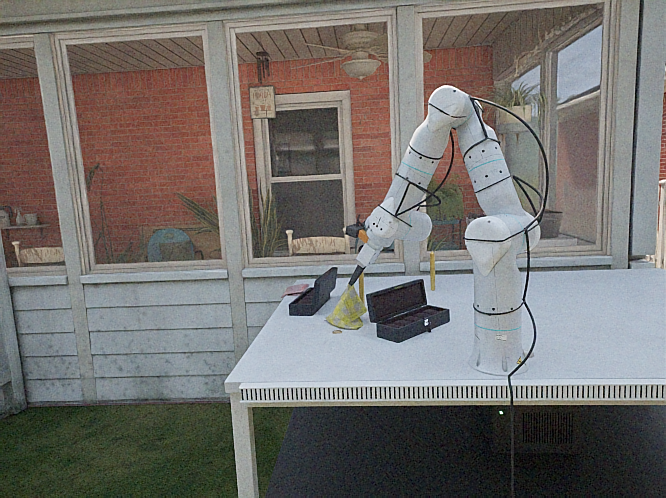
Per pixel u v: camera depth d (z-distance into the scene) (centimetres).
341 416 217.0
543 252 267.6
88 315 287.3
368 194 532.5
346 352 145.9
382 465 179.0
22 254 288.7
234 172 267.6
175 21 256.8
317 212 554.9
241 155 272.2
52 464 233.3
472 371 127.5
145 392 291.7
